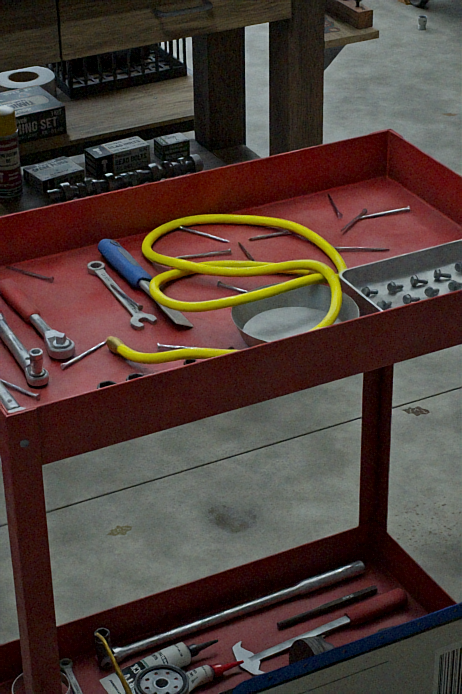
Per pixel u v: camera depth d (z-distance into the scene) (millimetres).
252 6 3303
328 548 2615
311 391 3338
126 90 4190
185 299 2021
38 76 4138
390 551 2612
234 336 1941
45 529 1756
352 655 2142
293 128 3509
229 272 2035
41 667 1843
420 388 3341
